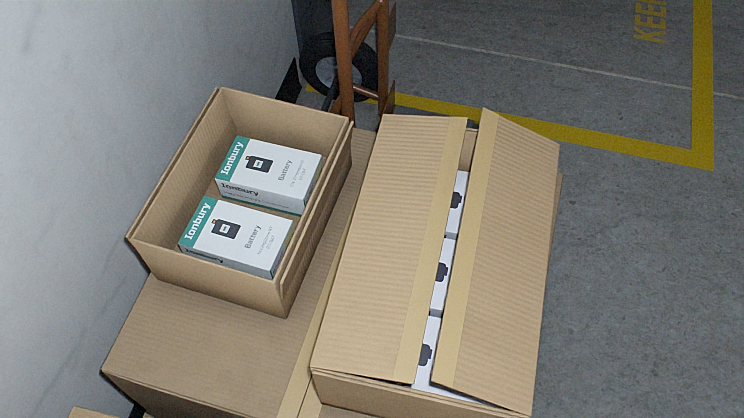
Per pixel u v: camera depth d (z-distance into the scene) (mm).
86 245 870
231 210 866
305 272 870
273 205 911
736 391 1206
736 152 1499
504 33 1717
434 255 708
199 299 859
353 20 1752
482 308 665
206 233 848
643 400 1200
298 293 861
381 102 1505
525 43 1696
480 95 1603
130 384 824
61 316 849
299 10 1468
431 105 1588
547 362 1242
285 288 784
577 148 1512
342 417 774
